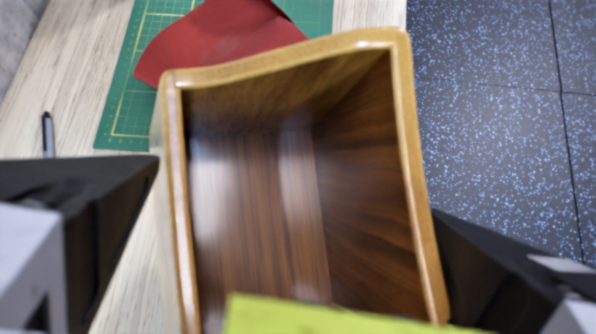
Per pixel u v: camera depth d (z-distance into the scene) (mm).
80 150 427
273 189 197
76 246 73
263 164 197
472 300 100
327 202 188
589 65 1325
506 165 1191
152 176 123
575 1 1427
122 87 452
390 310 133
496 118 1250
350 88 149
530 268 96
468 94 1283
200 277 185
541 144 1217
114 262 101
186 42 469
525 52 1344
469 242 106
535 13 1406
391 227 127
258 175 196
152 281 377
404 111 117
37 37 483
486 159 1198
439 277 112
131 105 444
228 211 191
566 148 1212
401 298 124
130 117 438
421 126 1239
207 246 187
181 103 130
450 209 1140
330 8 495
